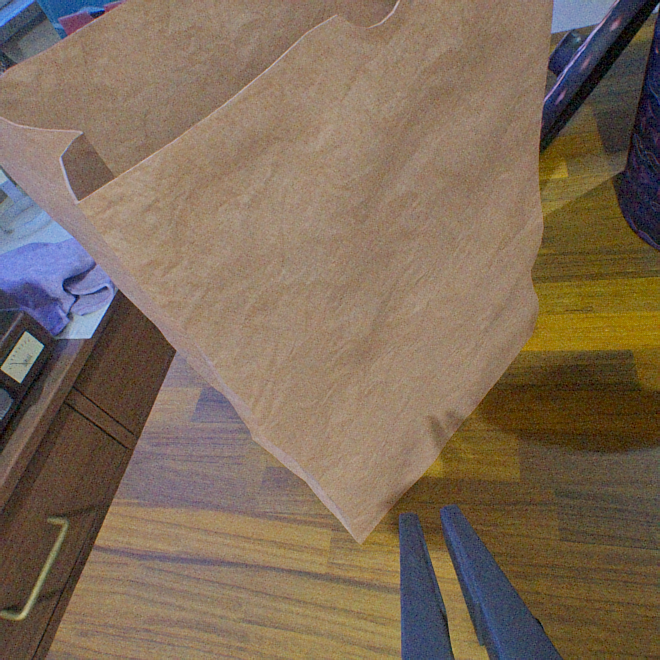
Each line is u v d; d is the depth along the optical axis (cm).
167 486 48.7
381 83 19.5
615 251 51.5
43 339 59.5
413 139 22.8
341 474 30.9
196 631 39.7
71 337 64.3
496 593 10.5
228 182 16.5
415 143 23.0
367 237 22.8
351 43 17.8
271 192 17.8
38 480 58.2
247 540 43.1
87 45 25.5
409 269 27.3
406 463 39.4
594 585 34.5
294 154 17.9
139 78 27.6
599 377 43.6
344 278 22.8
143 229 14.8
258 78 15.5
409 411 35.0
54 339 61.0
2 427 54.4
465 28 20.9
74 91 25.7
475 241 31.5
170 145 14.4
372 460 32.6
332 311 23.6
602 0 77.9
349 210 21.0
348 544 40.6
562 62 53.1
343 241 21.7
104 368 68.3
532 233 36.2
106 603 43.1
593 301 48.5
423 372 34.1
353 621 37.1
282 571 40.7
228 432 50.7
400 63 19.7
